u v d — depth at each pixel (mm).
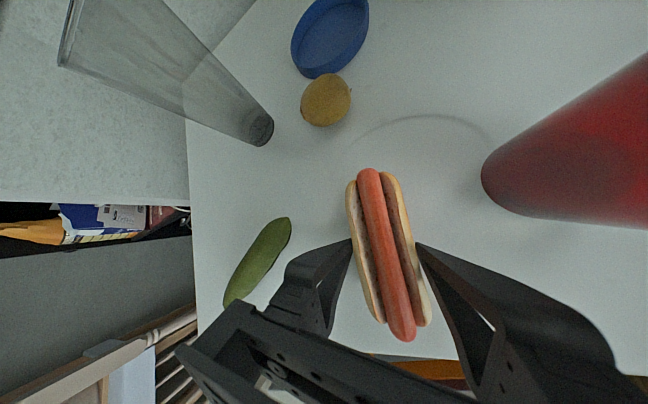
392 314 94
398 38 146
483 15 119
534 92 102
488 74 114
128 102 350
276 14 229
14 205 518
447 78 125
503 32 112
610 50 90
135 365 786
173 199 369
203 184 268
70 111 271
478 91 115
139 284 1871
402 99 138
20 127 225
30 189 217
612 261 83
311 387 55
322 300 93
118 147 311
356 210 119
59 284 1437
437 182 121
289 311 61
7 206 508
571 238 90
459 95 120
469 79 118
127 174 310
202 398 1396
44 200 246
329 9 183
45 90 255
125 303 1734
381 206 104
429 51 133
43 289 1367
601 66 91
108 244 665
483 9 119
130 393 748
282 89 207
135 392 761
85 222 507
